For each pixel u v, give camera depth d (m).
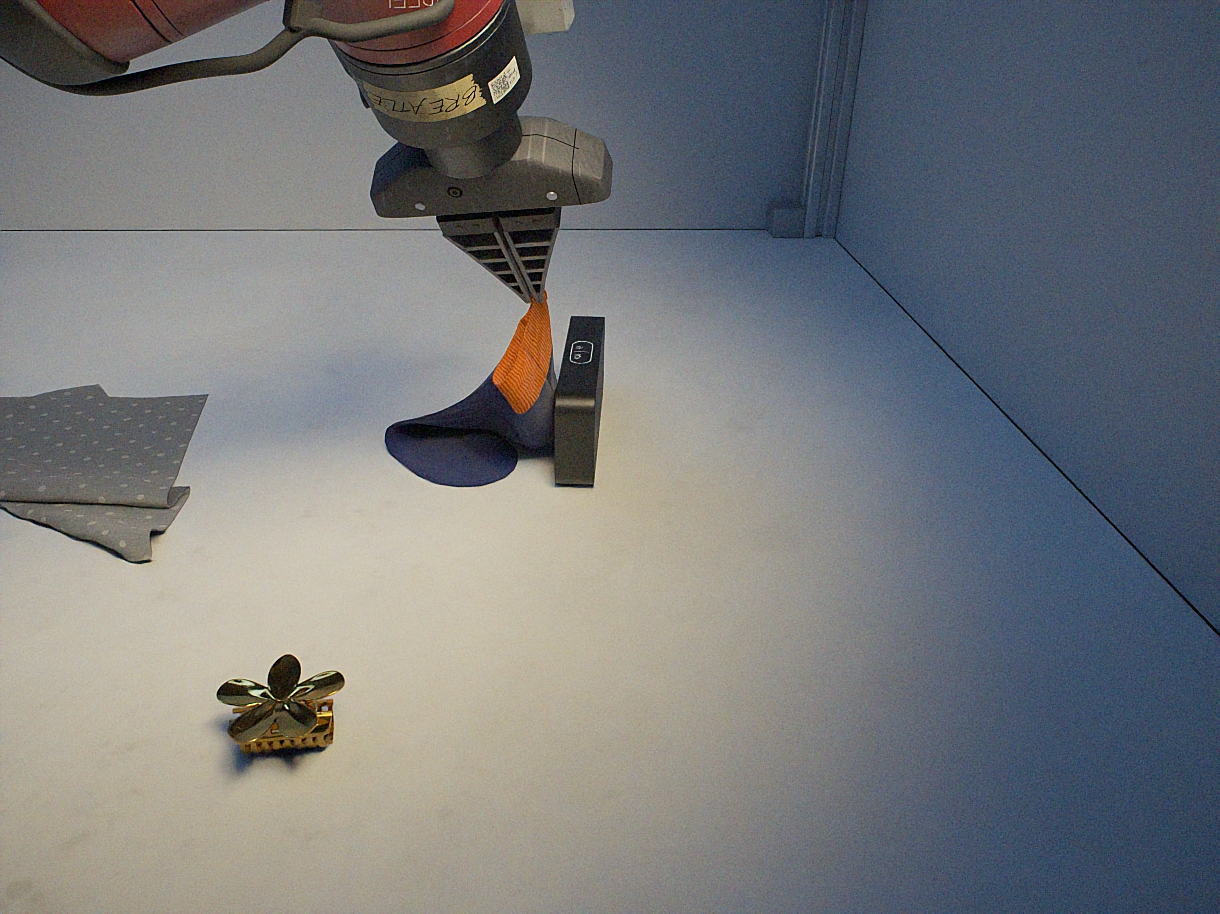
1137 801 0.447
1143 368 0.617
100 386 0.785
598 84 1.137
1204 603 0.566
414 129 0.444
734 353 0.890
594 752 0.465
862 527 0.642
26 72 0.378
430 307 0.972
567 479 0.667
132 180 1.143
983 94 0.820
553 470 0.697
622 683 0.507
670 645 0.534
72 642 0.524
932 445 0.744
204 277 1.032
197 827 0.422
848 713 0.492
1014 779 0.457
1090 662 0.530
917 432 0.762
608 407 0.787
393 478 0.682
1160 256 0.598
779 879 0.406
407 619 0.548
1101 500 0.665
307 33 0.376
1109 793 0.451
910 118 0.973
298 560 0.594
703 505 0.661
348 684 0.501
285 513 0.639
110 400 0.768
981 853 0.420
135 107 1.104
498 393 0.682
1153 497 0.610
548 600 0.566
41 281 1.010
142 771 0.448
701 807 0.438
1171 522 0.593
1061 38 0.701
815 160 1.163
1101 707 0.500
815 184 1.177
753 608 0.564
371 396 0.794
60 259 1.072
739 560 0.606
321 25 0.373
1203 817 0.440
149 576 0.577
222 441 0.722
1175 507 0.589
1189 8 0.567
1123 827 0.434
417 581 0.579
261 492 0.661
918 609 0.567
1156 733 0.485
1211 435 0.557
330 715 0.454
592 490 0.674
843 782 0.453
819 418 0.779
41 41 0.338
